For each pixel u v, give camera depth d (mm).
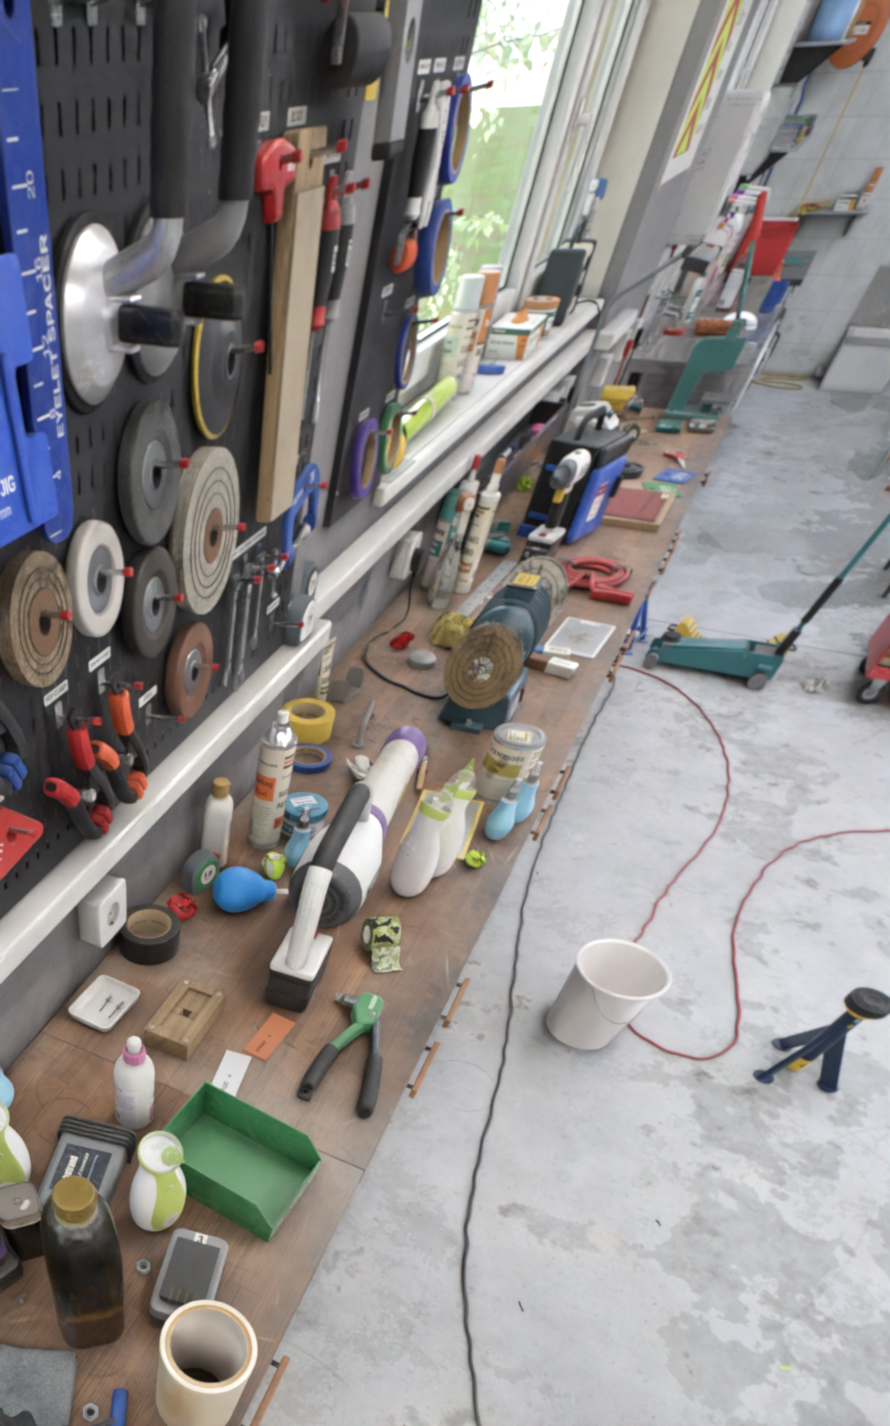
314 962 1138
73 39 548
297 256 829
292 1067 1134
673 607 4169
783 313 5369
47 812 922
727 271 4985
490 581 2114
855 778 3177
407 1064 1131
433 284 1278
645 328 3874
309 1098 1075
